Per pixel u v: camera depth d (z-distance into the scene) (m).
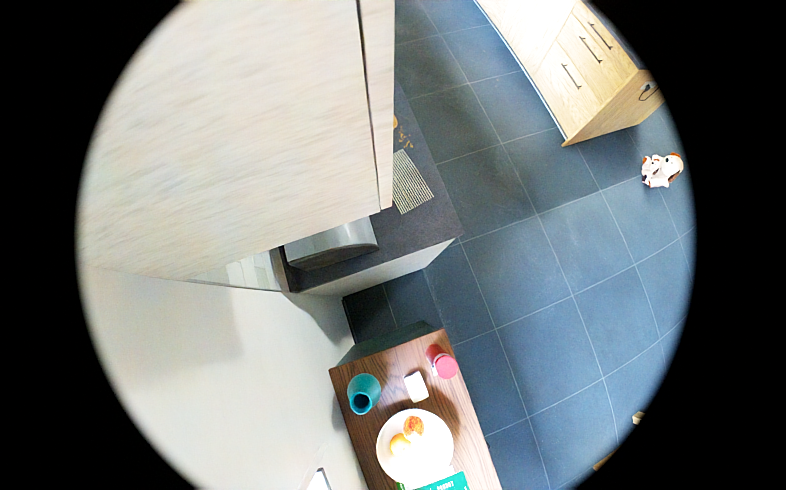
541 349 1.703
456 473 0.871
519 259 1.840
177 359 0.331
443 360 0.760
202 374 0.368
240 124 0.161
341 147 0.224
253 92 0.143
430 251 1.100
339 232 0.786
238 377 0.451
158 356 0.301
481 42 2.279
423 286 1.813
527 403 1.629
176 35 0.096
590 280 1.794
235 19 0.102
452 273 1.828
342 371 0.964
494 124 2.079
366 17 0.125
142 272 0.309
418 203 0.973
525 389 1.650
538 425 1.594
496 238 1.876
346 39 0.132
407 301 1.793
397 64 2.229
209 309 0.442
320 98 0.166
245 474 0.359
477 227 1.896
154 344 0.302
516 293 1.789
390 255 0.934
